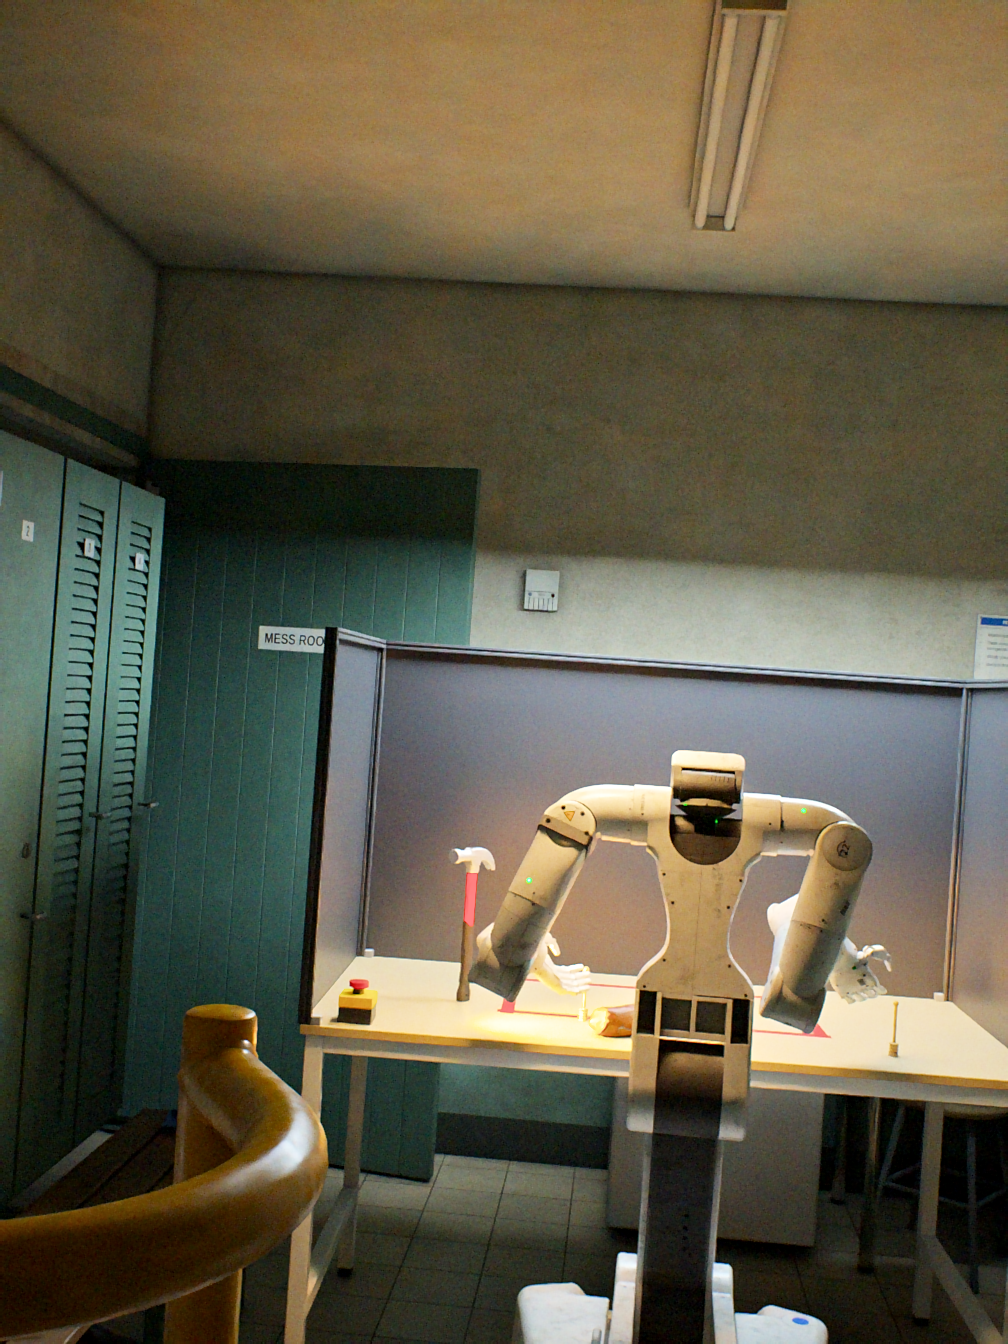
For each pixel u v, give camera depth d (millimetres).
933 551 4489
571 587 4573
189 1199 1132
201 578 4531
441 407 4614
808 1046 3000
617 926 3622
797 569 4520
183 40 2978
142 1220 1092
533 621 4581
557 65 2975
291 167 3683
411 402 4621
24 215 3672
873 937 3595
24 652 2669
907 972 3590
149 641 3357
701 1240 2515
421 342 4622
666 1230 2519
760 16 2647
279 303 4659
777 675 3613
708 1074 2432
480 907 3637
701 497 4546
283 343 4656
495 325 4604
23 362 3710
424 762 3648
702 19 2731
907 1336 3472
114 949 3290
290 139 3490
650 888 3620
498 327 4603
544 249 4224
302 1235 2896
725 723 3617
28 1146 2845
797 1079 2858
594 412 4576
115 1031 3313
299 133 3447
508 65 2991
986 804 3389
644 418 4564
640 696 3627
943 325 4497
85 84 3241
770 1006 2429
